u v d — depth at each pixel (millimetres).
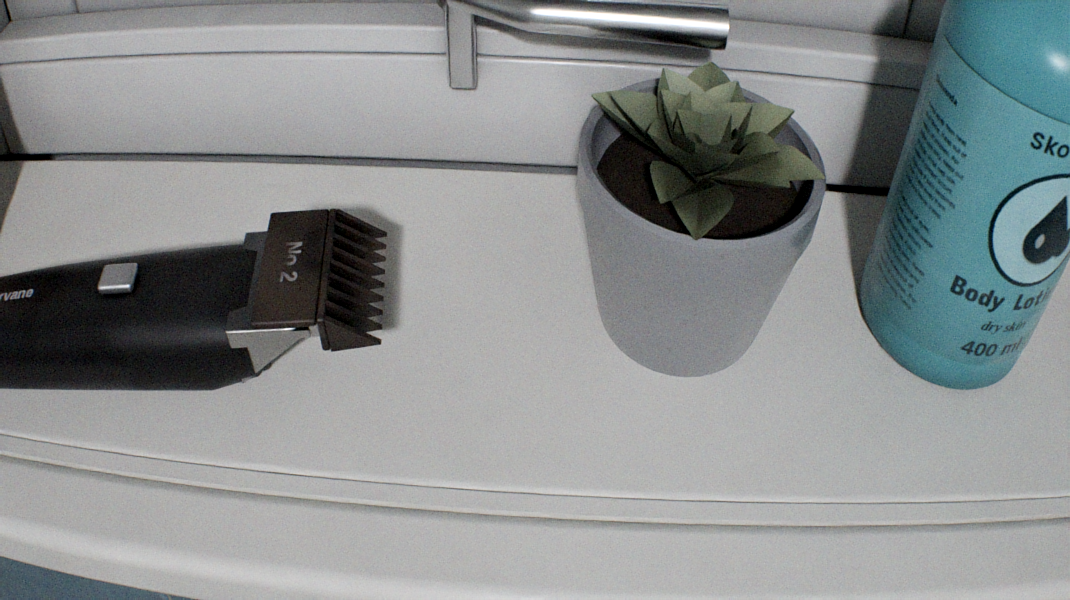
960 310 266
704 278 250
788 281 328
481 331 307
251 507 256
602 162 288
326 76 344
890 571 245
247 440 273
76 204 351
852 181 365
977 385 286
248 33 331
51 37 332
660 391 291
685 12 283
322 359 297
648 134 276
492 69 339
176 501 256
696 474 269
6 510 247
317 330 265
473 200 355
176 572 244
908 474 268
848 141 351
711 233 263
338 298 267
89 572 252
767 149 257
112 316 262
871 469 270
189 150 371
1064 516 257
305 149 369
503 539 252
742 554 250
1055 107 211
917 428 281
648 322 277
